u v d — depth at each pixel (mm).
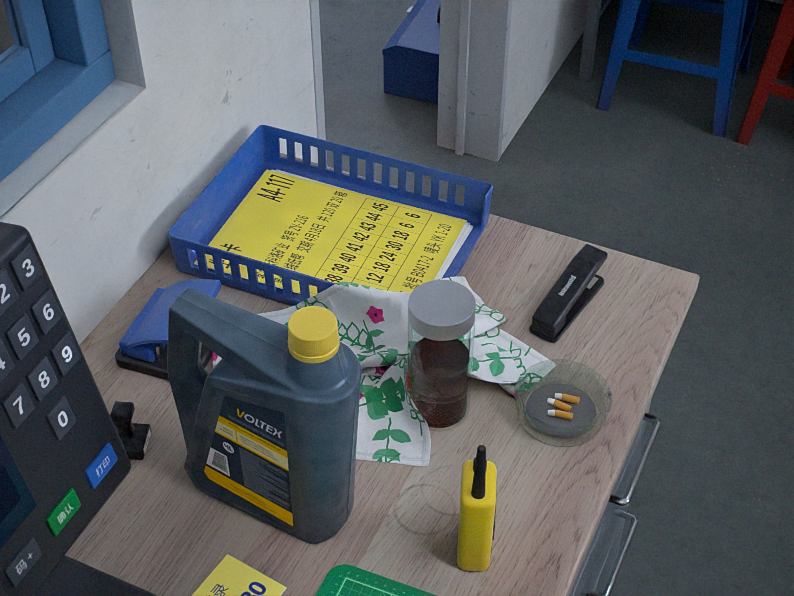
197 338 1148
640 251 2726
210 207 1601
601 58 3292
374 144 3015
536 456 1342
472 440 1359
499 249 1590
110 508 1293
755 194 2871
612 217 2812
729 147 3004
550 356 1451
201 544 1260
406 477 1322
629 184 2899
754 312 2585
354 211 1631
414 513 1287
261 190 1664
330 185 1675
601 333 1479
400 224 1612
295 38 1760
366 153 1637
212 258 1564
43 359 1065
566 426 1357
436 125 3072
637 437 1661
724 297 2619
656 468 2285
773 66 2858
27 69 1359
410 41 3074
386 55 3091
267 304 1516
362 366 1405
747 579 2110
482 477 1139
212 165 1644
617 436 1363
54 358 1079
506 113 2913
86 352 1457
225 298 1524
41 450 1086
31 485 1082
